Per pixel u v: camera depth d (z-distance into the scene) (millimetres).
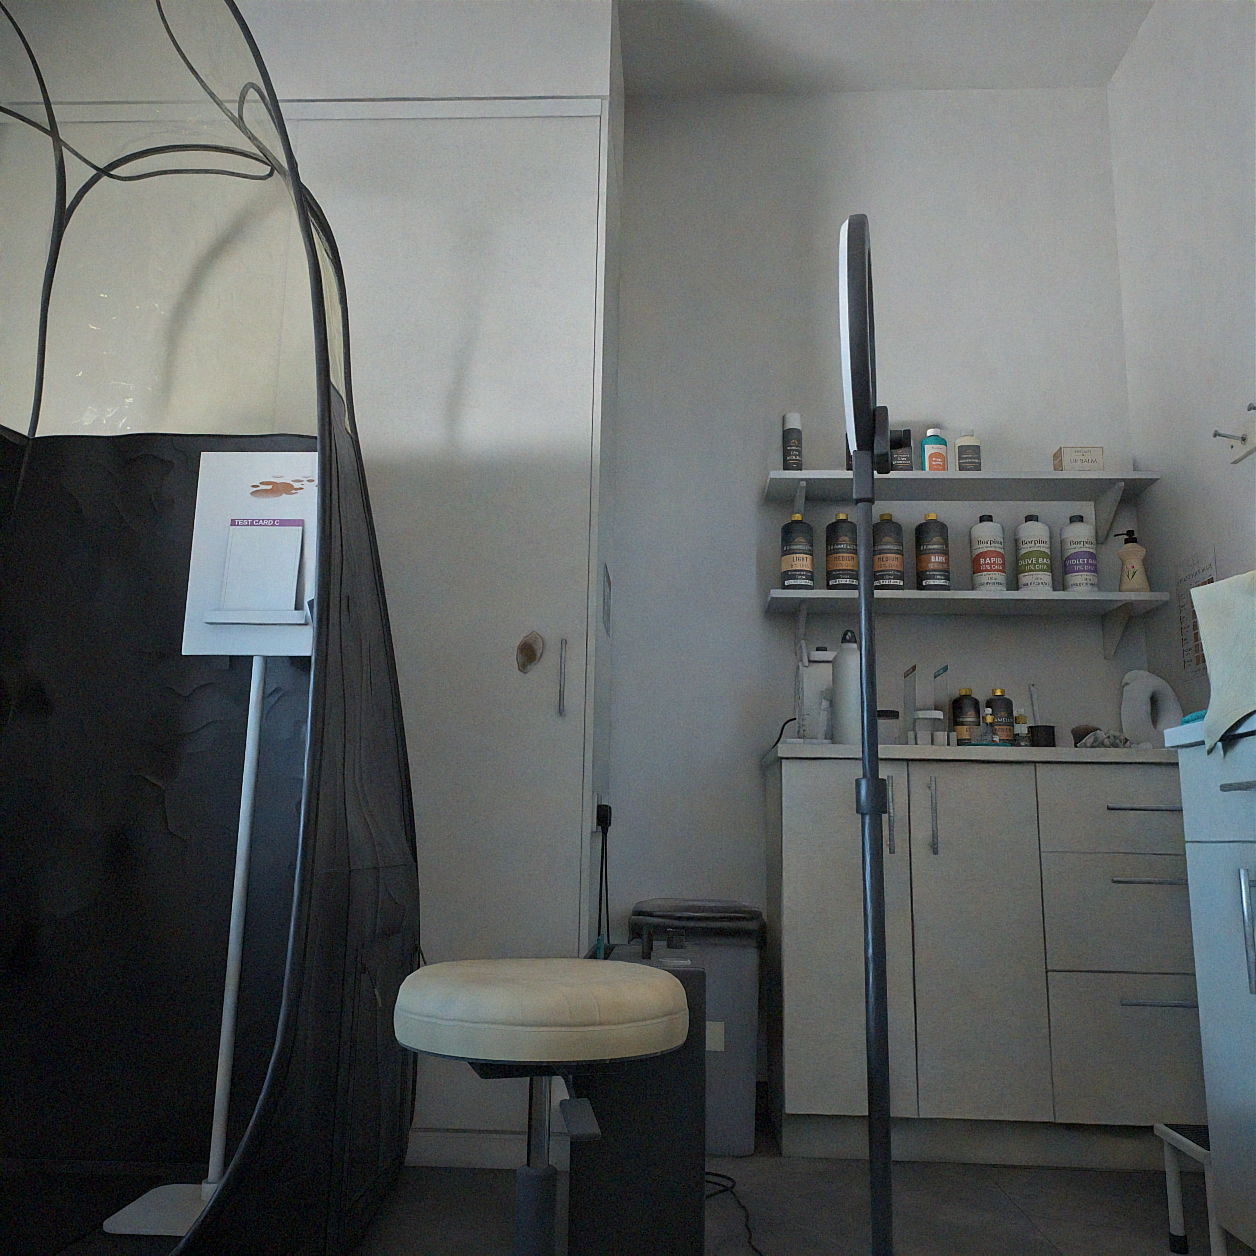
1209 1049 1725
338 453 1920
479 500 2521
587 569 2477
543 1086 1359
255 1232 1406
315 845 1433
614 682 3001
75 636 2373
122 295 2693
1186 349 2733
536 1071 1301
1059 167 3232
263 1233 1418
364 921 1747
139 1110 2260
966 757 2434
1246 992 1614
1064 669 2950
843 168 3264
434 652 2457
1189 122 2734
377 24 2770
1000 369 3121
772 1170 2272
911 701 2712
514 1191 2106
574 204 2653
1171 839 2400
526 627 2458
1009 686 2948
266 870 2296
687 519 3080
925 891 2403
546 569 2482
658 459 3118
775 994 2567
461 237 2650
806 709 2647
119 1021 2281
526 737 2411
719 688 2984
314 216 2344
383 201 2679
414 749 2417
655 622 3028
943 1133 2368
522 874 2354
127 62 2782
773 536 3059
